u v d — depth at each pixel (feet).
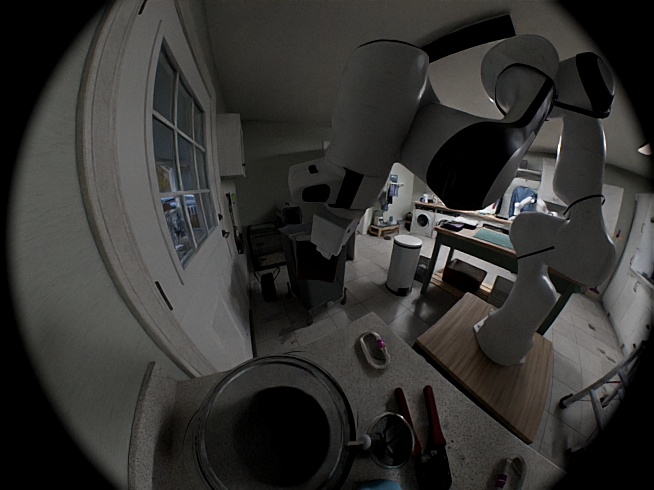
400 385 0.794
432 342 1.111
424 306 5.028
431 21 1.230
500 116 3.629
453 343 1.056
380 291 6.013
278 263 7.728
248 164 7.067
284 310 5.010
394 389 0.774
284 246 4.593
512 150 0.236
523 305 0.665
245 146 6.664
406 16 1.280
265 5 1.056
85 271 0.254
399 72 0.262
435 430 0.458
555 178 0.463
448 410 0.565
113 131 0.356
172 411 0.429
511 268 2.785
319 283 4.187
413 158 0.488
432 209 11.355
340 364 0.980
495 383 0.620
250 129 6.463
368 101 0.326
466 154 0.294
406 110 0.340
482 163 0.279
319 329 4.325
